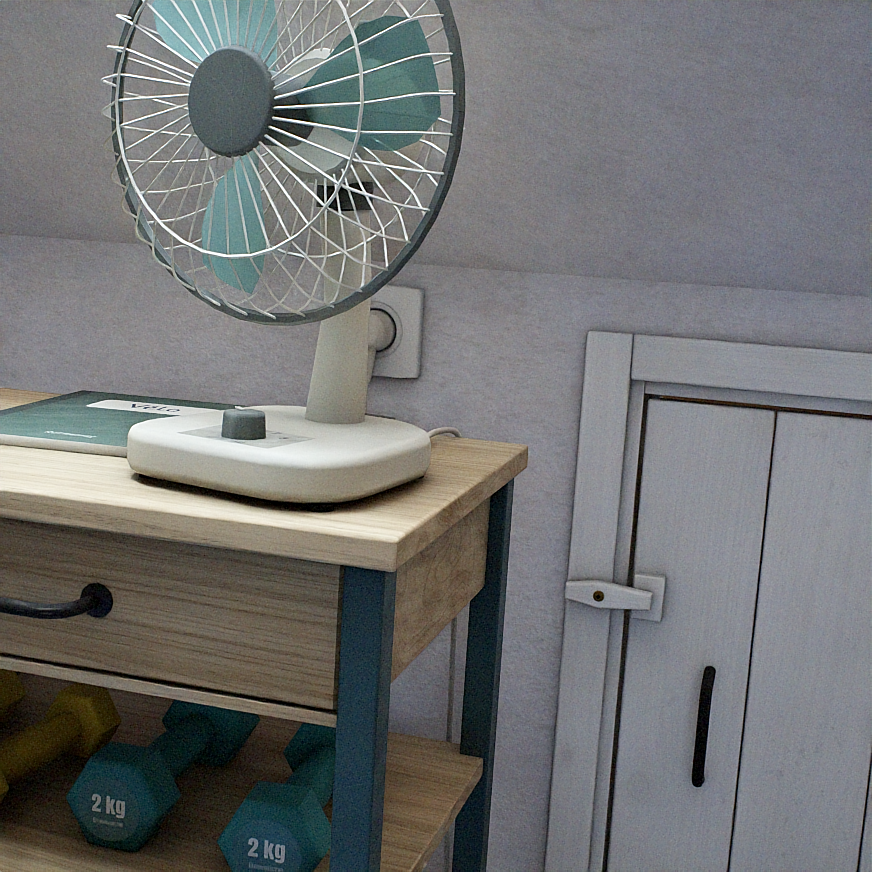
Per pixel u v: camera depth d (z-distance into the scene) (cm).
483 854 107.1
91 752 100.1
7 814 90.6
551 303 110.9
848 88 89.2
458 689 118.5
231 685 76.4
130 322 122.6
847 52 87.0
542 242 107.9
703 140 95.7
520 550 114.9
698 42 89.3
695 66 90.9
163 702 112.5
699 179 98.6
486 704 104.2
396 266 74.5
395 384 116.0
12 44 105.5
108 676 78.7
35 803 92.5
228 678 76.4
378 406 116.7
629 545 111.8
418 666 119.3
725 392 107.6
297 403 118.9
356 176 80.3
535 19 91.2
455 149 71.8
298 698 75.3
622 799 115.5
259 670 75.7
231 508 74.9
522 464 100.8
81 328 124.2
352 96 74.9
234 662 76.1
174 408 104.7
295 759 95.5
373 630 72.7
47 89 108.5
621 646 113.4
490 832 119.6
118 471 83.1
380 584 72.2
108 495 76.3
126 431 93.1
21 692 105.5
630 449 110.6
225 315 119.7
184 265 120.2
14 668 80.6
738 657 110.7
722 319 107.0
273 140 73.0
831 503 106.7
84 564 78.1
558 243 107.5
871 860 110.0
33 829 88.7
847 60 87.5
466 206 106.9
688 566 110.8
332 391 86.2
